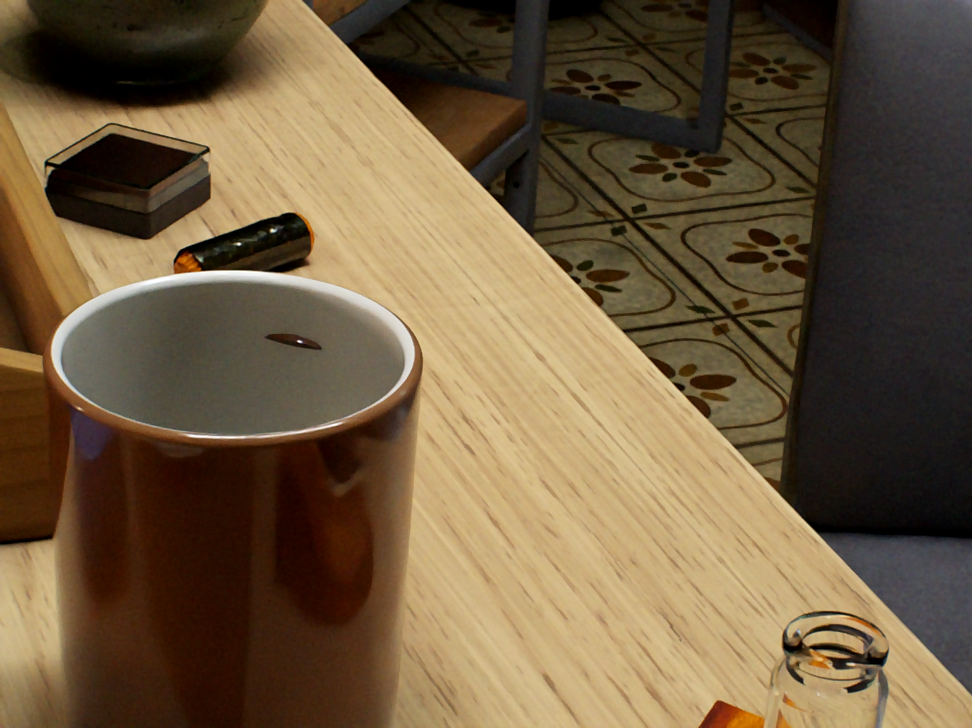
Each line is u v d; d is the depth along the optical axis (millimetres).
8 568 652
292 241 807
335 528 541
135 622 548
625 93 2995
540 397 748
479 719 606
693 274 2577
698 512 696
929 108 1195
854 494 1294
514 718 608
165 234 831
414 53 3072
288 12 1017
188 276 588
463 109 2249
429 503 692
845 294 1248
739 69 3085
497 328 785
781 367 2410
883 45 1196
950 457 1254
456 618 644
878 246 1228
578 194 2734
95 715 568
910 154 1205
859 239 1233
